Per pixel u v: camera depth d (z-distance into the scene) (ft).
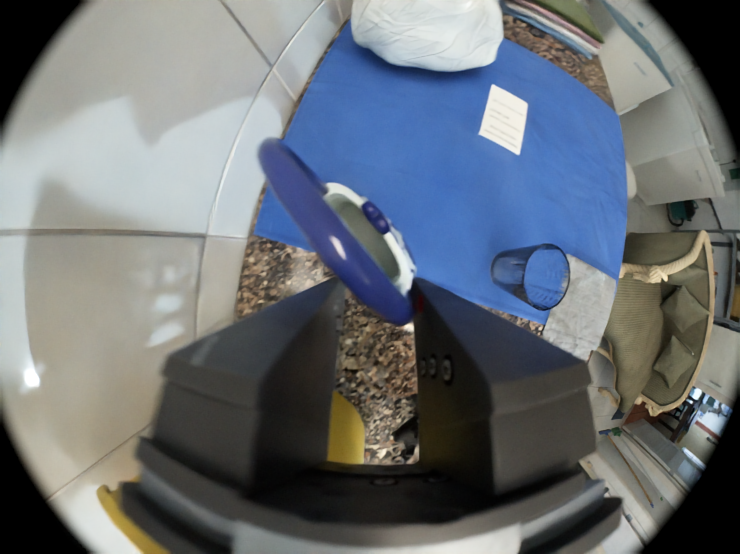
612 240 0.659
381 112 0.746
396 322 0.193
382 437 0.880
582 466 1.574
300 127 0.785
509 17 0.564
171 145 0.363
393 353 0.834
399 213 0.779
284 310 0.211
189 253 0.568
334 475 0.165
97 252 0.246
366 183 0.781
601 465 2.389
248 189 0.767
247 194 0.772
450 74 0.690
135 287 0.379
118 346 0.324
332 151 0.782
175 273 0.525
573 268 0.693
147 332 0.435
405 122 0.741
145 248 0.392
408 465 0.214
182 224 0.505
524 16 0.505
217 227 0.668
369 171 0.776
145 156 0.302
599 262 0.684
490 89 0.675
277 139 0.178
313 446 0.178
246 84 0.492
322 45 0.713
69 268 0.172
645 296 1.834
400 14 0.377
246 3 0.254
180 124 0.357
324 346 0.244
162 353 0.501
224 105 0.463
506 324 0.166
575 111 0.612
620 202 0.626
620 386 2.222
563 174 0.675
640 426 2.636
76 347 0.186
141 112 0.232
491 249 0.752
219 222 0.670
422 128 0.736
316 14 0.525
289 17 0.430
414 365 0.830
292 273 0.848
